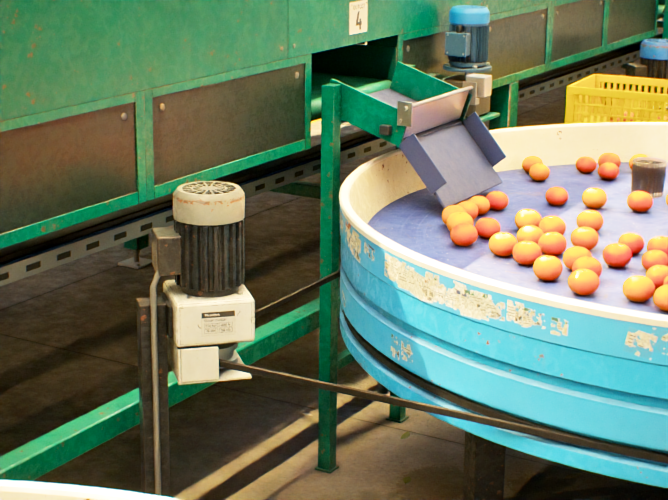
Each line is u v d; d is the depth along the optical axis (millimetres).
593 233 3456
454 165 3912
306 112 3805
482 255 3426
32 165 2899
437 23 4412
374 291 3169
